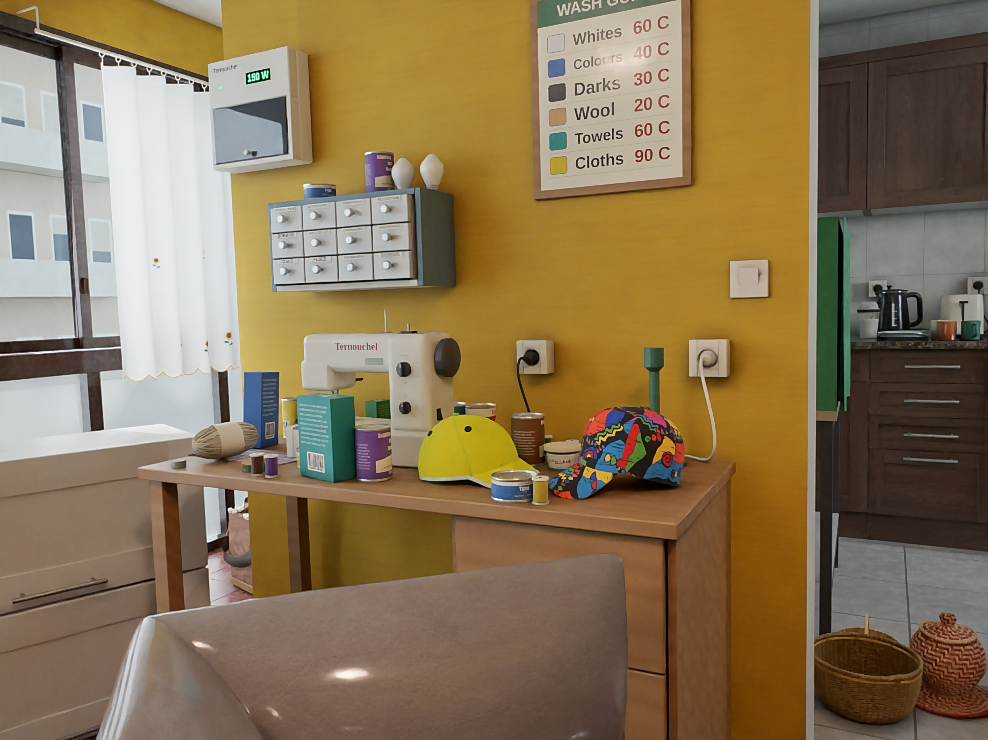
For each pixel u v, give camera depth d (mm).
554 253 1876
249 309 2336
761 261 1655
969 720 2010
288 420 2109
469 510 1379
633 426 1391
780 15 1604
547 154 1848
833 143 3585
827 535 2359
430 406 1695
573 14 1790
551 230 1874
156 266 3235
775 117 1626
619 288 1810
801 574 1680
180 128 3315
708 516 1471
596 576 1146
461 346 2015
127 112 3059
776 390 1671
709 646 1495
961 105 3347
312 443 1599
